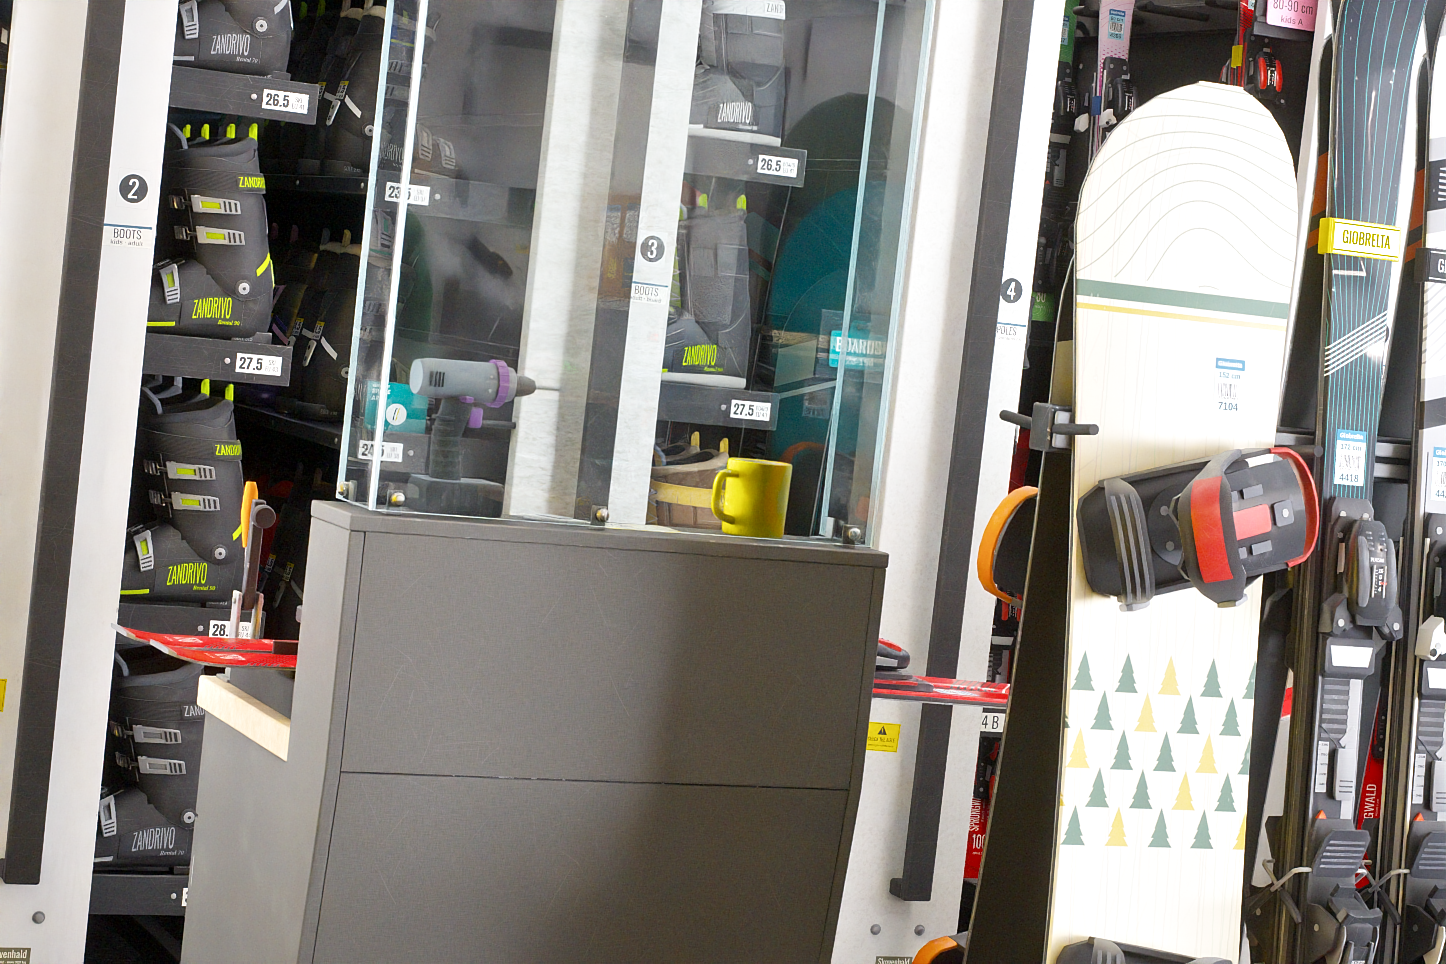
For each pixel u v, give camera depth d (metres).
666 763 3.665
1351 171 3.508
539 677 3.585
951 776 5.554
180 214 5.020
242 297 5.042
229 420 5.078
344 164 5.385
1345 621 3.441
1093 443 3.388
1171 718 3.427
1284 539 3.373
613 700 3.628
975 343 5.413
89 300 4.755
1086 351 3.386
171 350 4.959
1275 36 5.774
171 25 4.827
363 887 3.540
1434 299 3.559
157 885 5.040
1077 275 3.383
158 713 5.044
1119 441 3.402
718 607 3.672
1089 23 6.629
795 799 3.744
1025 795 3.529
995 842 3.525
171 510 5.047
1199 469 3.427
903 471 5.450
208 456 5.036
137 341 4.856
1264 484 3.359
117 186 4.818
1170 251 3.433
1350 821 3.492
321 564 3.555
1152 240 3.423
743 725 3.702
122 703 5.043
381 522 3.484
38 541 4.762
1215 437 3.457
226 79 4.952
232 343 5.000
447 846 3.571
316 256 5.689
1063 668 3.516
